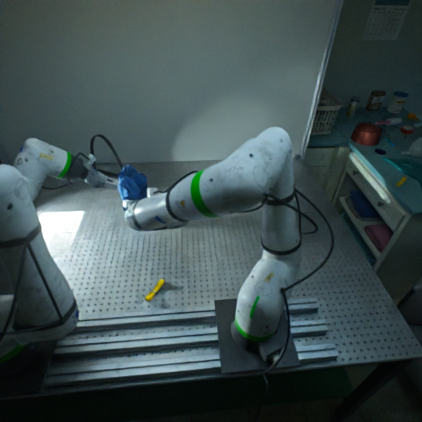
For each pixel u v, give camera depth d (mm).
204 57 1495
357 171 1965
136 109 1638
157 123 1704
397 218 1586
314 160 2137
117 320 1004
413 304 1362
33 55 1417
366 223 2074
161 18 1367
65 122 1648
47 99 1557
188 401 1376
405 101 2545
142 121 1687
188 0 1332
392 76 2390
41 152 964
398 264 1796
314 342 1000
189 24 1394
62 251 1286
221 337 960
